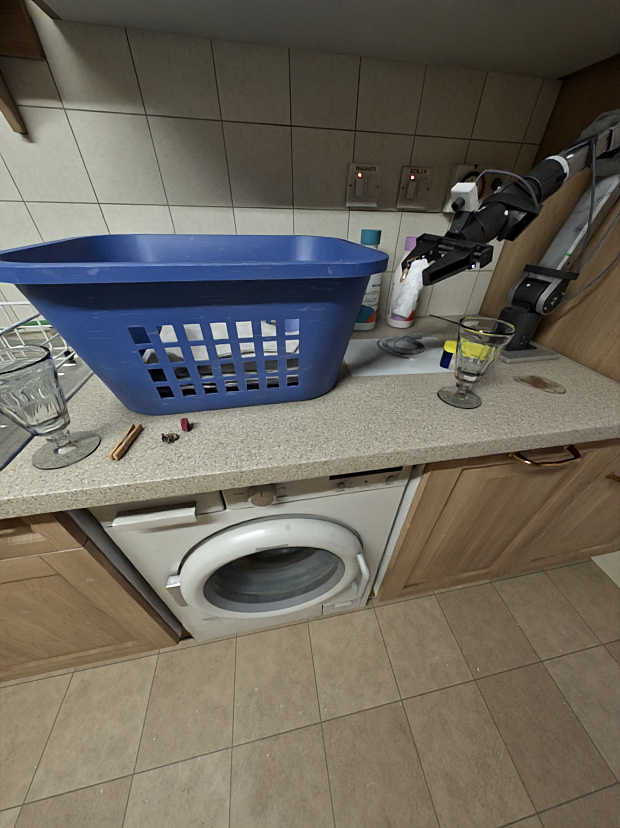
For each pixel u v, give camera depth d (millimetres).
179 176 639
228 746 767
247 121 606
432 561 799
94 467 381
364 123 643
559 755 767
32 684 856
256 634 969
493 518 703
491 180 728
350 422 473
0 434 436
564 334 711
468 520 684
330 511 608
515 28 479
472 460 532
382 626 995
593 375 632
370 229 720
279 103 599
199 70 553
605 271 584
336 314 410
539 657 935
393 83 613
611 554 1133
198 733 784
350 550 641
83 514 480
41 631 624
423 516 628
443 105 649
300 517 616
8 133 556
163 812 681
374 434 449
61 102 545
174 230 696
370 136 658
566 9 431
